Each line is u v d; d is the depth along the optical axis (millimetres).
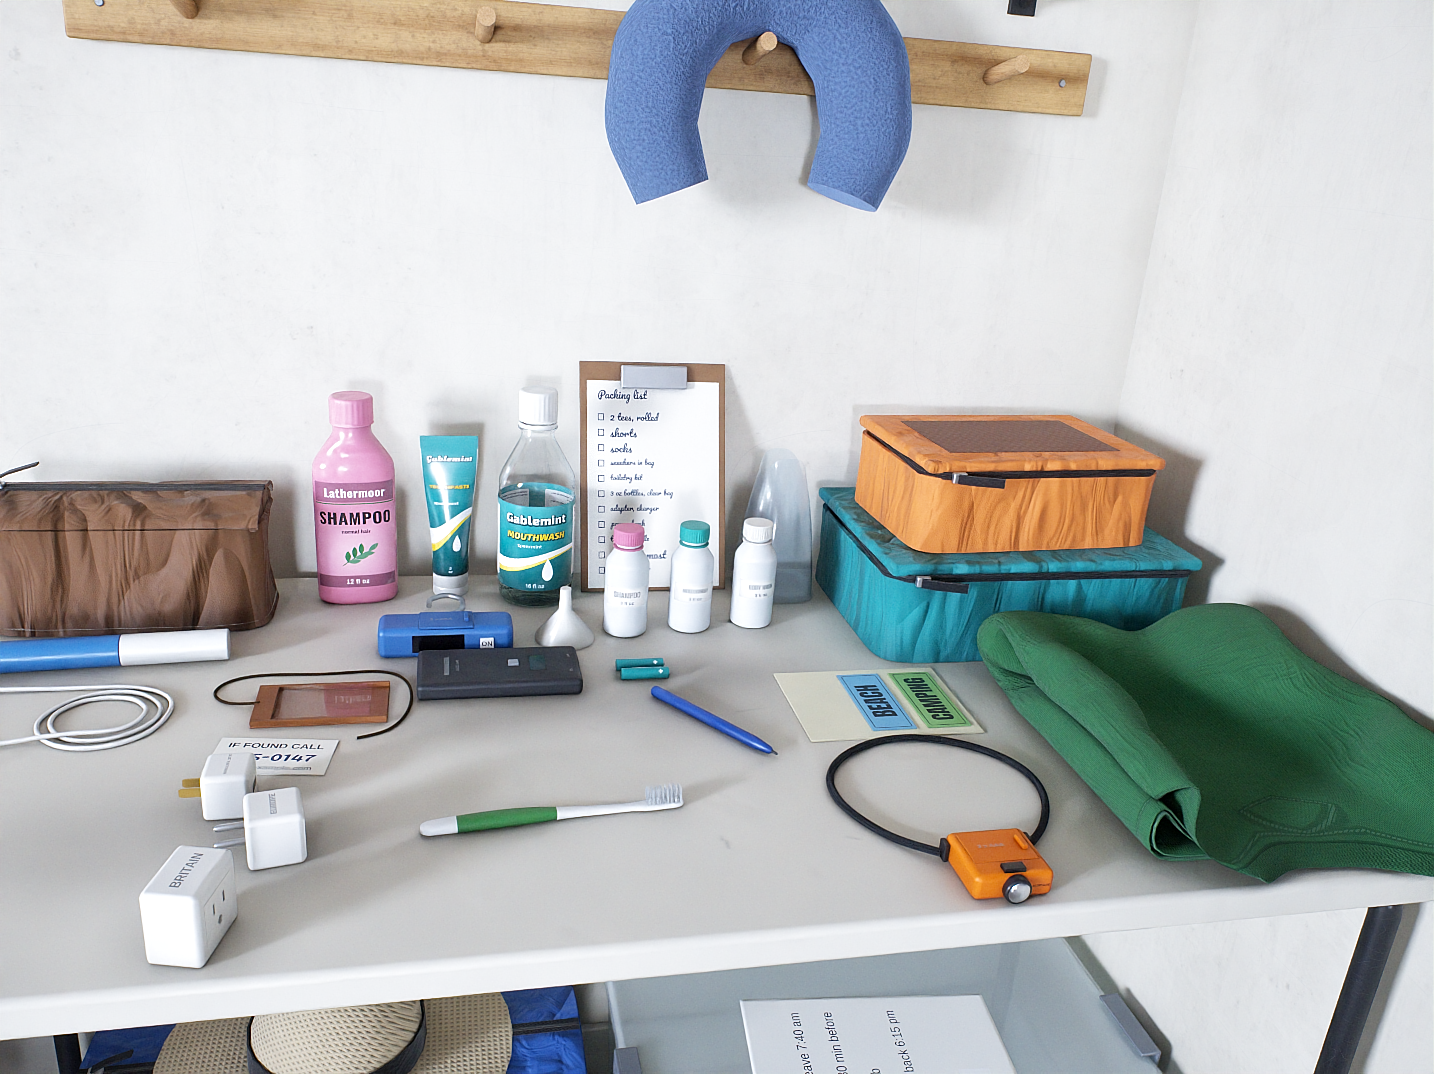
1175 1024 1263
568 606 1089
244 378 1135
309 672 1008
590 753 916
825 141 1085
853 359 1263
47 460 1123
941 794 896
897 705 1021
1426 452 931
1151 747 851
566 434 1225
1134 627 1147
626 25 1015
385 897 738
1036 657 979
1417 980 946
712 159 1154
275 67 1043
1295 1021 1084
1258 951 1132
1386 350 970
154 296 1091
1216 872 826
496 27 1054
